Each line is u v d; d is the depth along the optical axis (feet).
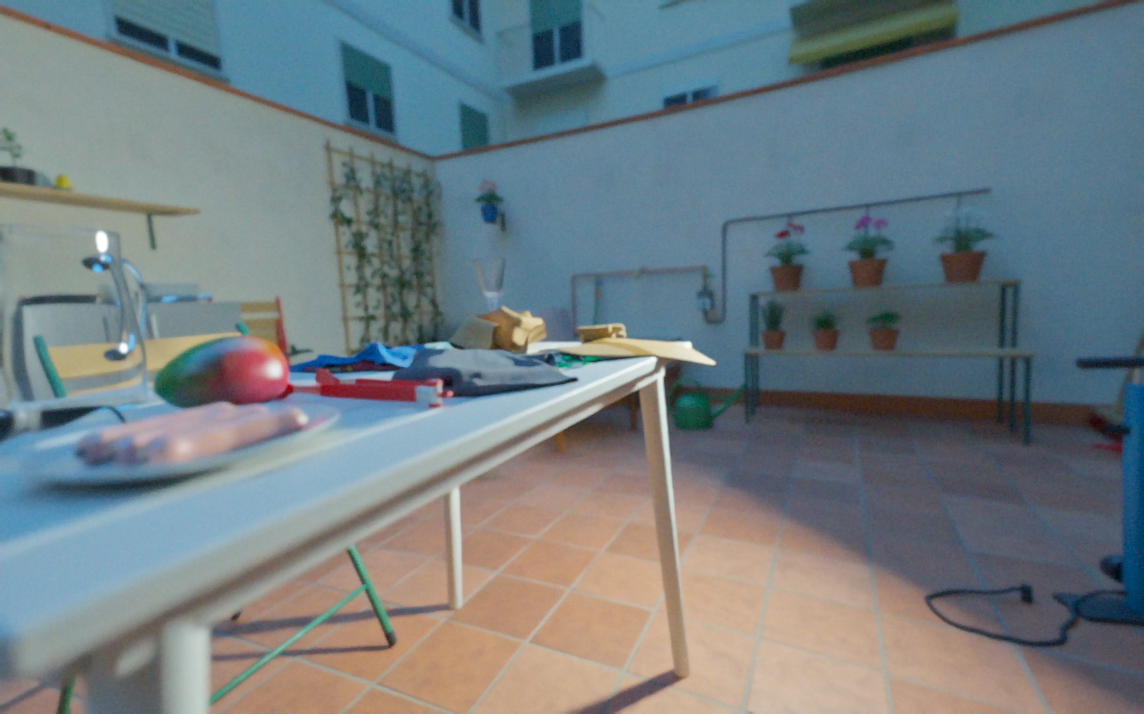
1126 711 3.792
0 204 8.227
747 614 4.731
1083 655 4.293
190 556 0.896
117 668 0.960
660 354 3.199
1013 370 9.823
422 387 1.929
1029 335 10.550
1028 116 10.282
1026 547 5.877
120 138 9.434
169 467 1.183
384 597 5.223
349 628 4.797
